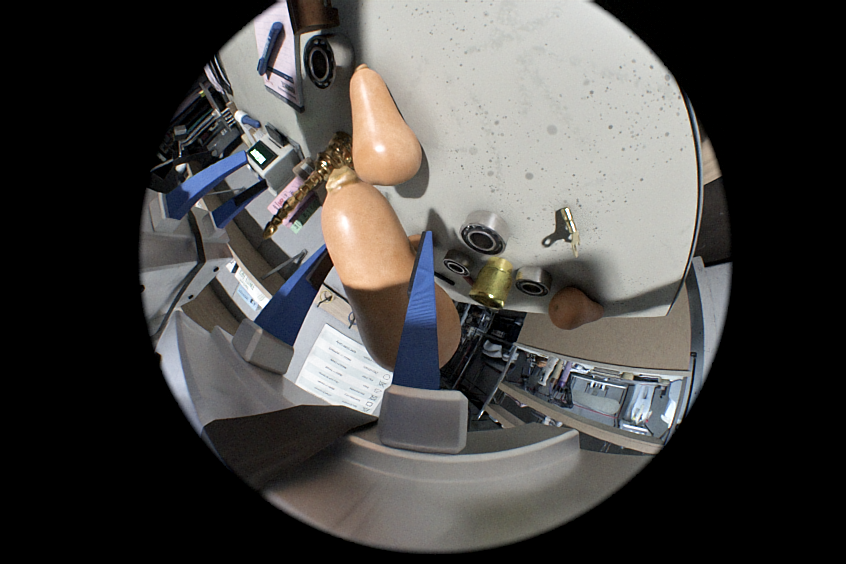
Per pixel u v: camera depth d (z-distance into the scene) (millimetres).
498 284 205
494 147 102
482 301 243
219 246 51
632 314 122
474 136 102
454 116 93
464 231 191
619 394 893
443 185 169
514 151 96
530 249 179
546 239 150
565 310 159
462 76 62
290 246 465
